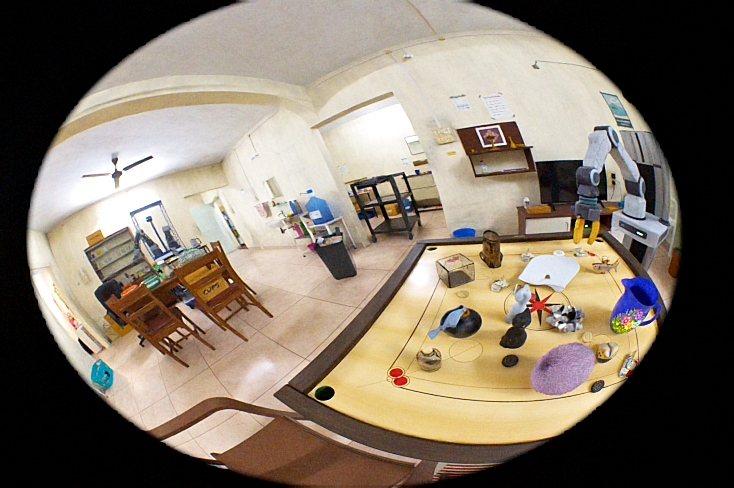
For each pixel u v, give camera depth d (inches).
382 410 6.84
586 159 8.72
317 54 34.84
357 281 69.86
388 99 98.55
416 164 134.96
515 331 8.11
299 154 88.70
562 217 34.92
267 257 138.41
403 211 89.54
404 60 37.08
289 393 8.84
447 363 9.63
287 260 117.69
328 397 10.16
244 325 55.60
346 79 52.37
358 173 165.72
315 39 23.98
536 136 35.47
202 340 40.67
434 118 50.33
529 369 5.86
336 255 69.03
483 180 55.73
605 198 25.04
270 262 123.44
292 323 52.78
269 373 32.12
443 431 3.72
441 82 39.22
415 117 53.57
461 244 26.88
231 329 44.07
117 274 63.91
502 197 55.11
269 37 16.93
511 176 49.21
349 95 57.62
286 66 39.11
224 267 48.43
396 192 85.59
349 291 64.37
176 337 49.81
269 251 155.86
